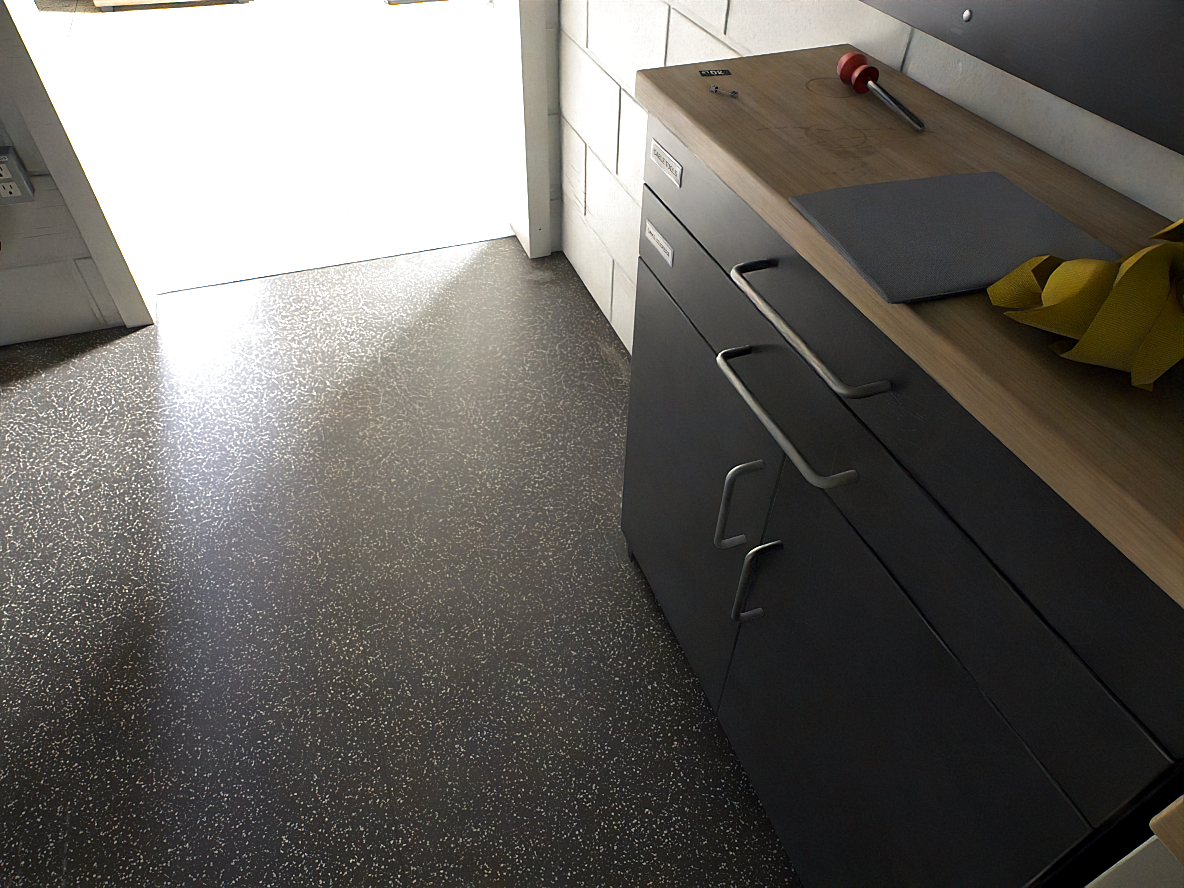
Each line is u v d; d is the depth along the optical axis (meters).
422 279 2.210
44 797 1.187
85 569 1.481
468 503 1.612
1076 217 0.654
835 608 0.782
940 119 0.797
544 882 1.109
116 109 2.997
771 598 0.914
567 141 2.047
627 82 1.607
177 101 3.067
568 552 1.525
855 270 0.588
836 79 0.873
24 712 1.281
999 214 0.641
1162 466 0.447
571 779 1.212
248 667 1.340
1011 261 0.589
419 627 1.400
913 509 0.630
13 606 1.423
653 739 1.259
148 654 1.356
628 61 1.580
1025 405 0.483
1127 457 0.452
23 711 1.282
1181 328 0.465
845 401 0.683
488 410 1.818
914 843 0.749
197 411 1.799
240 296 2.133
